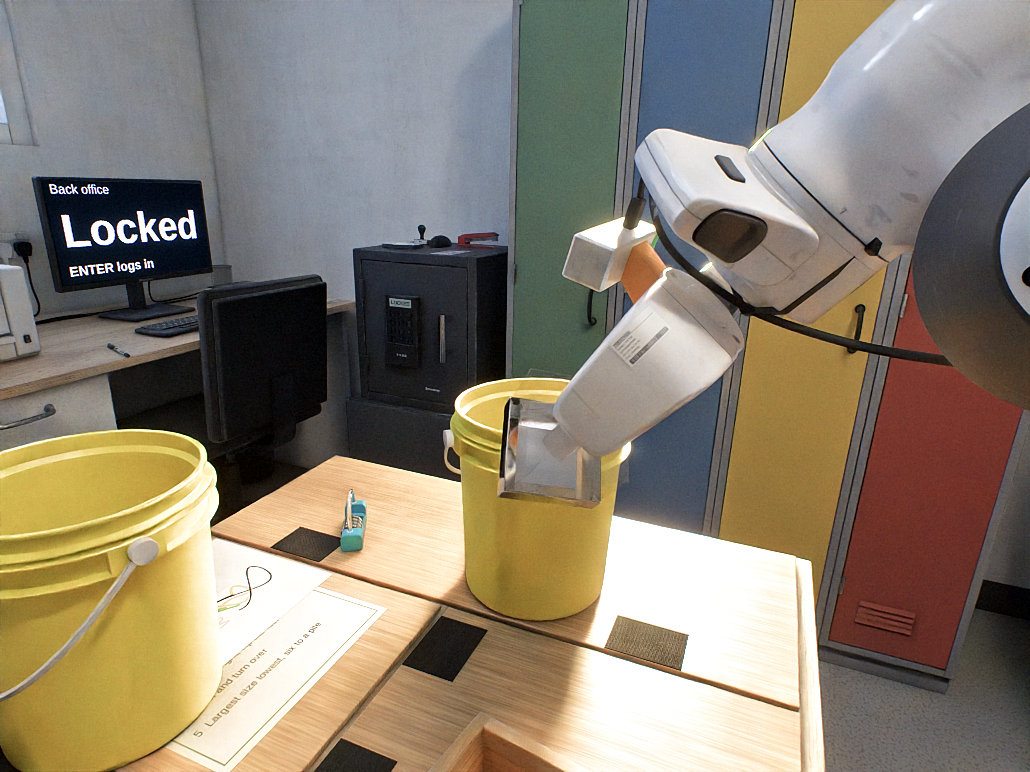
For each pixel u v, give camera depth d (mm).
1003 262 173
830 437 1440
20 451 475
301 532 738
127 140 2148
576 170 1493
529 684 523
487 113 1997
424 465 1938
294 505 801
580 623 598
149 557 392
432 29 1990
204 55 2355
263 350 1735
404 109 2104
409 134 2122
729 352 304
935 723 1437
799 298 293
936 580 1439
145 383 2271
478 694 511
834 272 284
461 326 1784
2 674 393
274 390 1791
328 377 2442
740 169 288
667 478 1626
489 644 567
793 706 509
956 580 1422
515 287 1640
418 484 866
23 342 1474
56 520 500
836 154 265
